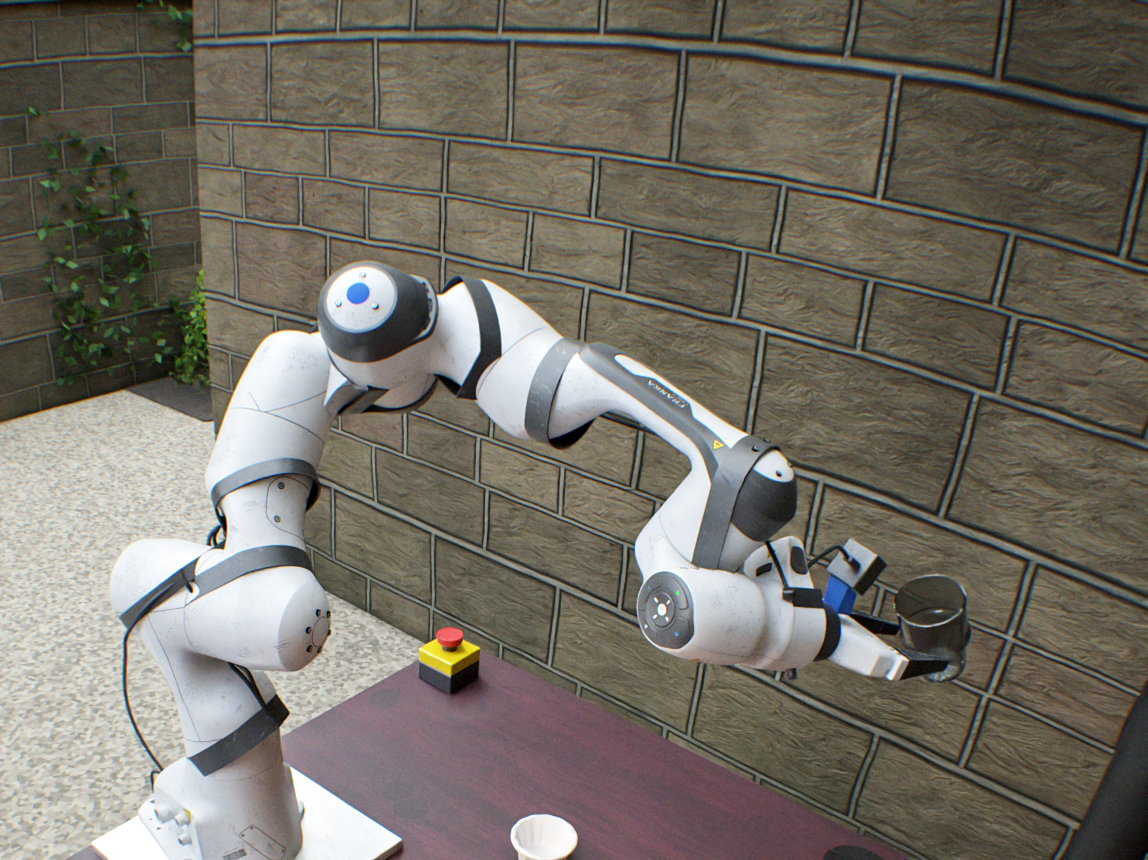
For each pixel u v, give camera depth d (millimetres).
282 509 1003
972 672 1972
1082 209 1480
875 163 1688
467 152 2289
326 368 1023
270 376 998
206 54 2746
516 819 1309
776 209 1857
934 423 1825
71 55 4142
